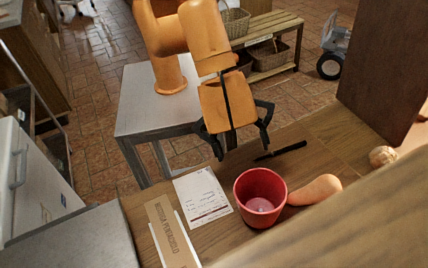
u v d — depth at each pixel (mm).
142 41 3414
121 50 3302
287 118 2129
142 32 532
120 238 525
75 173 1971
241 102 501
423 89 571
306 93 2321
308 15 3417
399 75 615
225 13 2183
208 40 472
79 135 2266
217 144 552
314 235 102
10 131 998
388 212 105
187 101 932
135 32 3639
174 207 646
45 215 992
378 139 722
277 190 578
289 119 2118
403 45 583
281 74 2561
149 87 1020
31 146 1132
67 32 3920
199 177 699
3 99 1588
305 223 106
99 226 548
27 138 1126
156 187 693
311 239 101
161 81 950
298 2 3749
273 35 2187
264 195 622
